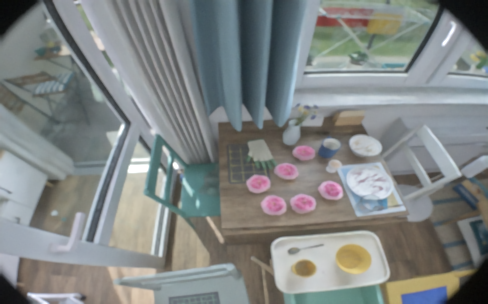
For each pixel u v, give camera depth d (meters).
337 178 1.031
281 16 0.615
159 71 0.789
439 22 0.786
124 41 0.648
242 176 1.050
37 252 0.521
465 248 1.417
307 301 0.854
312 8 0.753
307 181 1.027
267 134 1.211
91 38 0.787
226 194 0.998
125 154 1.056
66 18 0.642
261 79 0.732
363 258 0.803
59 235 0.616
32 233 0.517
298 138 1.112
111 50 0.884
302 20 0.548
